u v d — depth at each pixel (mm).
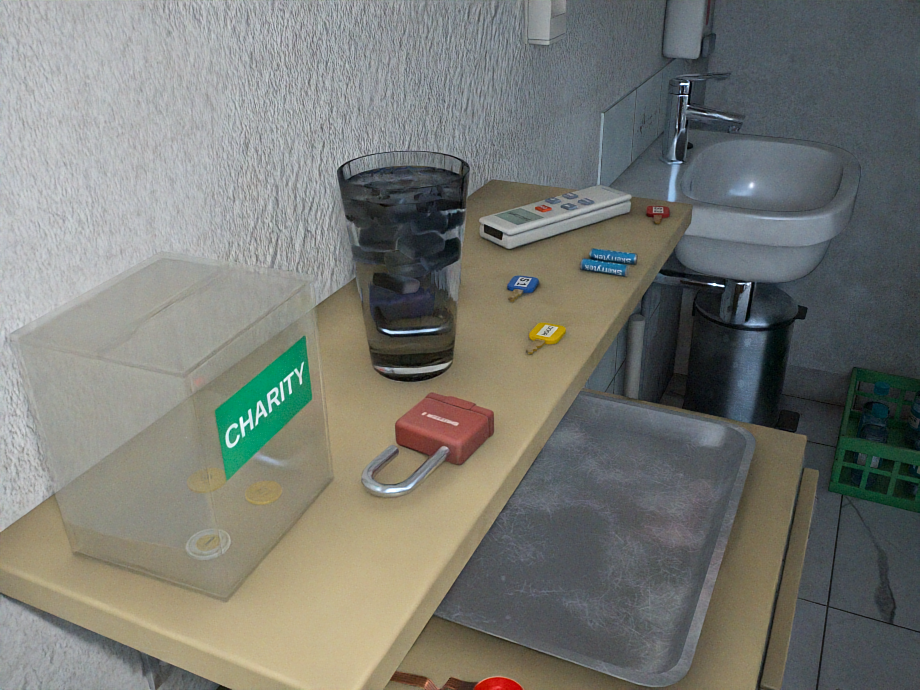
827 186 1701
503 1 983
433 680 714
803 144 1744
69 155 486
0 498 487
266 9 615
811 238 1389
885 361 2331
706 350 2209
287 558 466
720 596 792
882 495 2047
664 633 752
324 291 754
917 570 1862
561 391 613
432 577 452
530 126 1134
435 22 846
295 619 427
